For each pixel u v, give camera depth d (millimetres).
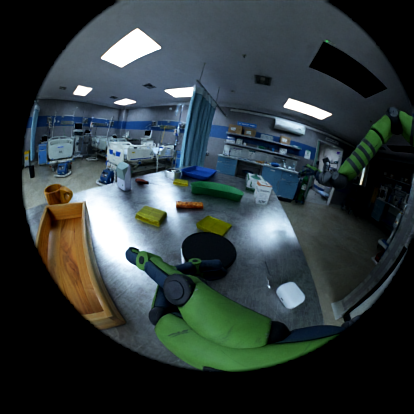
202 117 2164
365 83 547
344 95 1147
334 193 3241
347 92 1025
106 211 254
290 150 3490
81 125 2497
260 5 321
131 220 270
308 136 3266
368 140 209
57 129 1439
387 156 1655
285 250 272
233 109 3672
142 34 669
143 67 1581
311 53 756
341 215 2523
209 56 1405
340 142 2946
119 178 401
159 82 2393
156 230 271
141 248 197
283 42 786
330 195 3372
